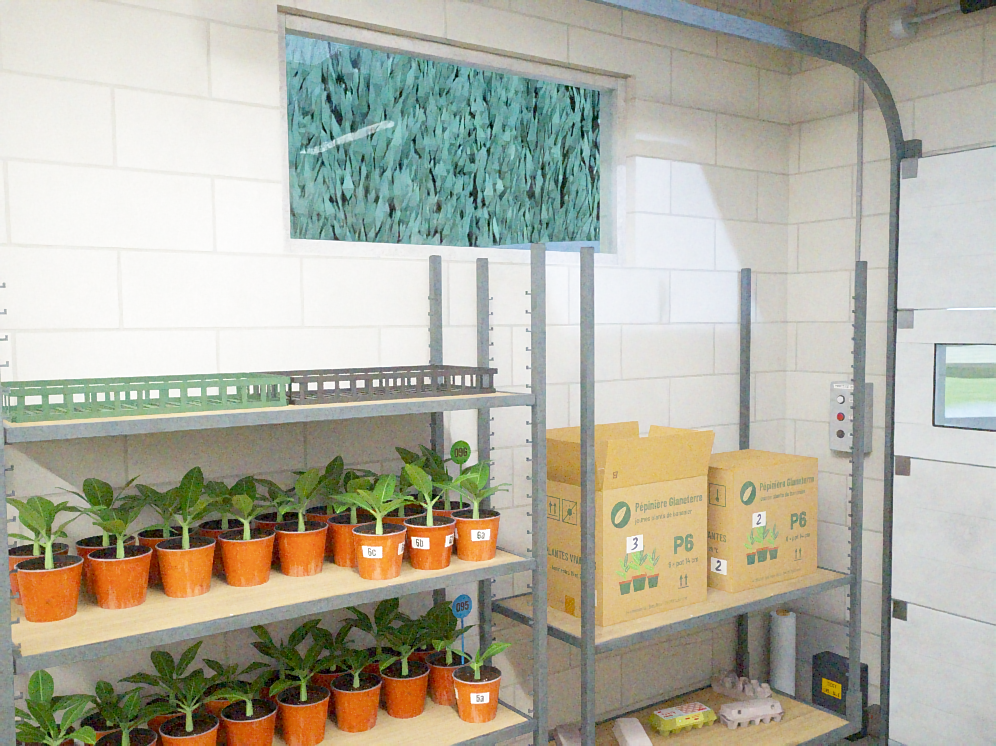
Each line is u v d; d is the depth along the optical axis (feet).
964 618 11.100
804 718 11.604
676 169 11.877
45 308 7.744
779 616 13.011
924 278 11.297
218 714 8.034
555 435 10.400
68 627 6.609
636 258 11.557
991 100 10.858
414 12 9.591
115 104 7.977
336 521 8.409
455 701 8.811
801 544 11.316
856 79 12.246
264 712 7.862
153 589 7.530
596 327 11.238
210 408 6.997
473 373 8.341
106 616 6.848
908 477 11.585
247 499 7.521
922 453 11.421
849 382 12.269
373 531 8.015
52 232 7.746
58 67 7.711
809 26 12.787
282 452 9.006
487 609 10.302
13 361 7.628
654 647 12.090
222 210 8.551
